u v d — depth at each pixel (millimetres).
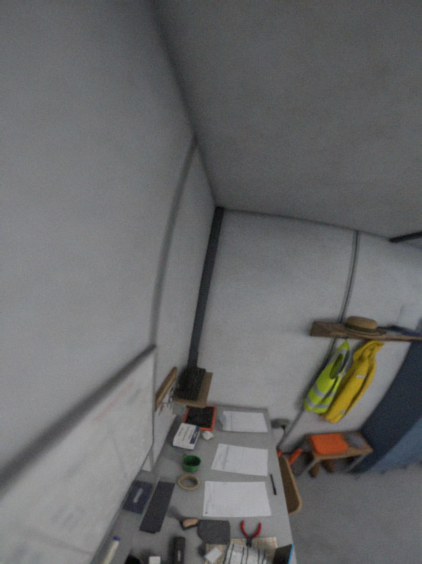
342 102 207
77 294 208
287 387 1209
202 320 1159
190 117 344
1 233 99
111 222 242
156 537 209
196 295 1076
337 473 920
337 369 1070
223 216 1140
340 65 116
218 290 1184
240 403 1249
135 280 356
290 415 1230
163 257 467
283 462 727
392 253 1063
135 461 365
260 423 1054
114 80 105
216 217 1095
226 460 705
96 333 256
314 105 241
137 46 83
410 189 452
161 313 543
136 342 401
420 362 943
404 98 135
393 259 1066
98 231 221
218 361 1228
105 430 245
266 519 312
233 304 1185
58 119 91
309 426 1229
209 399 1265
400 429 799
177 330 776
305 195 757
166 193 390
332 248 1102
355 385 1026
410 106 147
